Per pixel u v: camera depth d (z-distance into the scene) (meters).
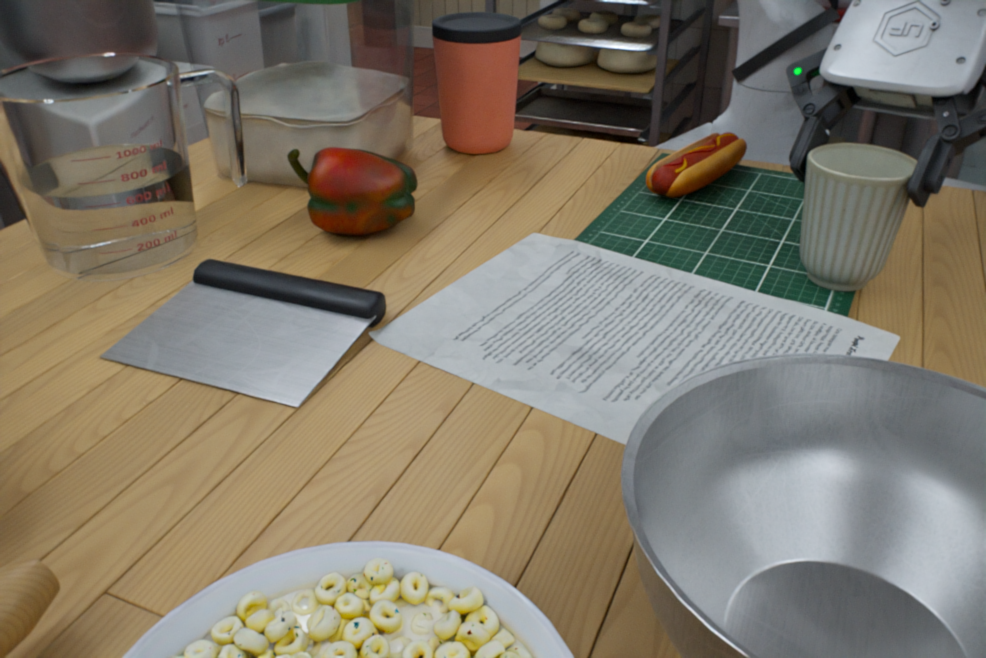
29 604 0.341
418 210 0.767
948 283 0.643
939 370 0.542
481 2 4.955
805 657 0.356
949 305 0.614
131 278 0.656
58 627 0.372
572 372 0.541
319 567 0.329
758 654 0.357
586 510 0.434
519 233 0.724
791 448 0.413
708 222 0.734
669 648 0.361
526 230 0.729
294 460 0.468
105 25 2.202
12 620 0.334
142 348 0.562
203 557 0.407
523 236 0.719
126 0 2.225
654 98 2.443
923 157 0.562
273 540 0.416
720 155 0.795
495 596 0.314
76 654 0.360
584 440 0.482
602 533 0.420
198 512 0.433
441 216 0.755
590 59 2.697
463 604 0.311
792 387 0.404
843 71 0.597
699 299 0.615
